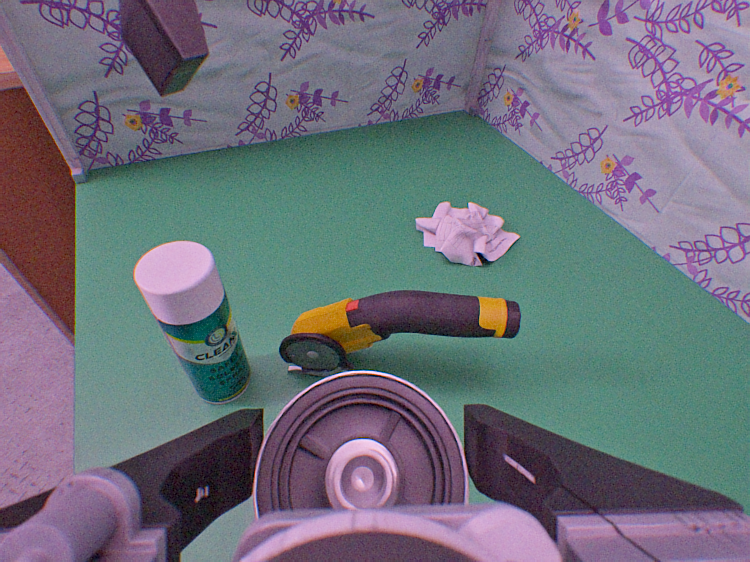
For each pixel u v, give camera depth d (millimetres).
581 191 774
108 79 643
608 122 687
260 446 155
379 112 895
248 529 66
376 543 53
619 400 484
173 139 747
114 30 605
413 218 691
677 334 559
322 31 730
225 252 606
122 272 565
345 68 795
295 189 724
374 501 138
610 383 499
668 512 87
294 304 548
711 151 565
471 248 624
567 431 454
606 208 736
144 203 669
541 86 789
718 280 603
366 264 609
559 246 668
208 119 750
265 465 150
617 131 677
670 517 85
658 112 612
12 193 866
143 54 128
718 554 77
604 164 715
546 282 610
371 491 146
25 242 942
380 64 820
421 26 803
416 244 647
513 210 727
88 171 717
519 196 757
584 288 607
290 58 738
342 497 131
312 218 673
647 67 608
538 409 469
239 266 588
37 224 932
